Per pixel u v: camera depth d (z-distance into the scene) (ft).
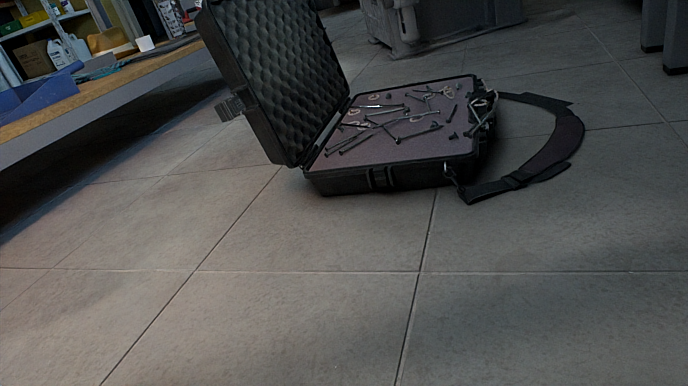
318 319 1.390
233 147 3.145
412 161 1.839
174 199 2.584
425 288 1.386
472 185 1.847
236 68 1.788
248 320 1.473
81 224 2.633
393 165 1.859
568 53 3.031
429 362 1.142
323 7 10.864
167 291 1.753
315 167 2.062
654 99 2.092
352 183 1.995
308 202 2.102
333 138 2.335
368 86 3.613
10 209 3.300
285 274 1.646
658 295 1.128
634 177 1.596
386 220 1.786
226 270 1.778
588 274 1.261
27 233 2.747
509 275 1.338
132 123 4.878
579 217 1.485
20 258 2.431
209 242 2.015
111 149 4.083
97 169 3.611
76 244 2.393
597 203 1.524
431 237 1.609
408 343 1.219
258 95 1.903
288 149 2.059
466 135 1.899
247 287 1.637
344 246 1.703
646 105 2.059
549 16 4.134
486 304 1.262
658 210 1.408
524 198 1.667
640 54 2.662
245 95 1.869
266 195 2.294
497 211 1.640
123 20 13.384
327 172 1.969
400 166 1.853
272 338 1.369
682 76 2.236
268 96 1.990
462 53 3.758
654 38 2.577
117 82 3.254
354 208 1.938
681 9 2.095
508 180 1.781
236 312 1.526
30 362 1.577
